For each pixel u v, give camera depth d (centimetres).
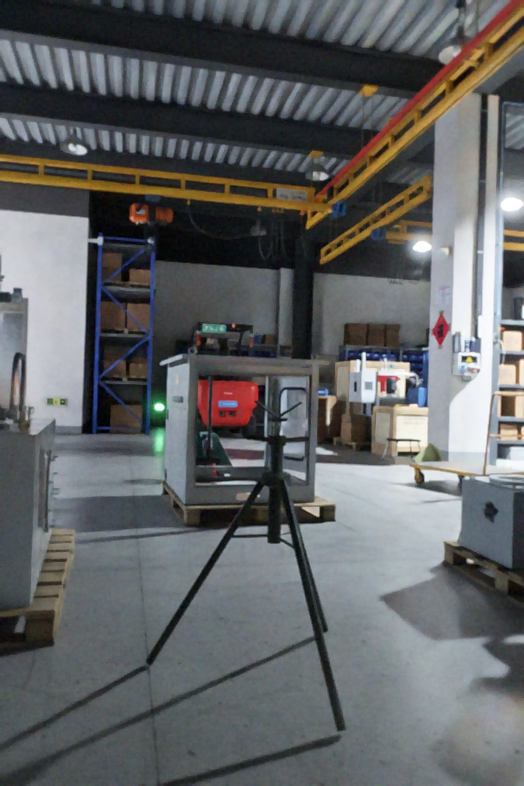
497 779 137.8
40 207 1103.7
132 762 140.0
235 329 1226.7
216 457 578.2
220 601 249.3
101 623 222.2
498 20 464.5
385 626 227.5
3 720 156.0
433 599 259.7
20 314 1115.4
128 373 1204.4
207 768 138.6
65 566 253.5
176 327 1485.2
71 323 1115.3
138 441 1003.8
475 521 295.5
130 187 796.9
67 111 893.5
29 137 1066.5
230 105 917.7
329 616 236.1
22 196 1097.0
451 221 772.1
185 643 206.9
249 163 1167.5
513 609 250.2
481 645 212.6
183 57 707.5
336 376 1135.3
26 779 132.9
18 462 202.9
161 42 710.7
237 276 1518.4
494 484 284.7
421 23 702.7
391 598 259.3
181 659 194.4
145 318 1178.1
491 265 773.9
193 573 286.5
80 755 142.1
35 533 214.3
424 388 894.8
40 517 223.7
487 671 192.4
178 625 222.5
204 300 1500.3
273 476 183.3
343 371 1104.9
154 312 1473.7
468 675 189.2
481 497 291.2
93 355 1442.4
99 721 156.8
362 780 136.0
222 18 705.1
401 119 634.9
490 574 299.4
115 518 402.8
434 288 809.2
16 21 675.9
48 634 201.9
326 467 721.3
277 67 741.2
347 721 160.4
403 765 142.0
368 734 154.5
